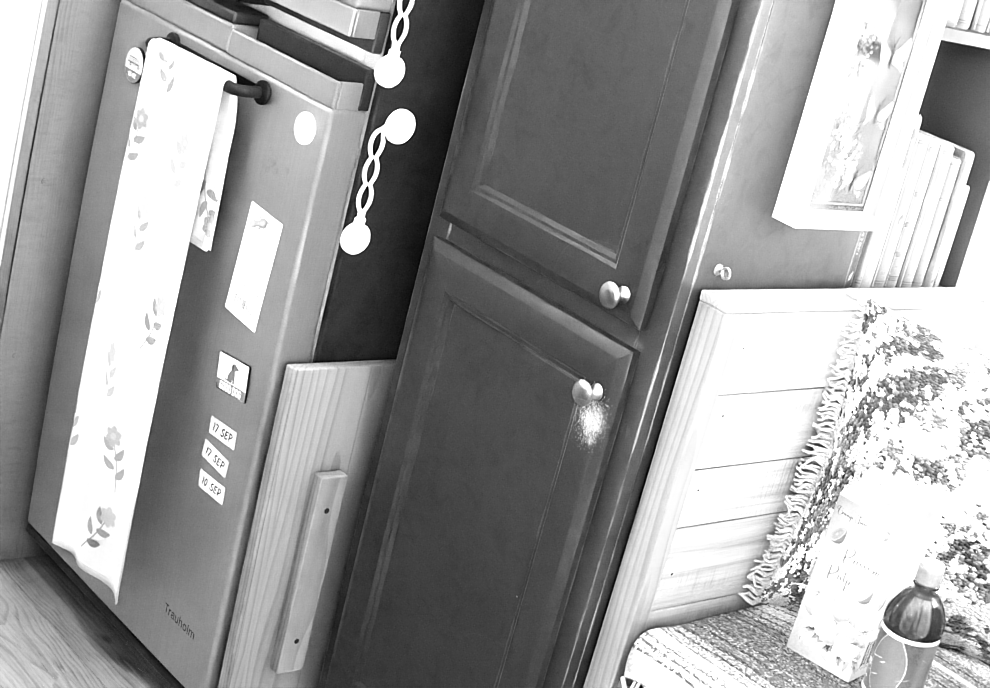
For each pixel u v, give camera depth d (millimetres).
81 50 2523
